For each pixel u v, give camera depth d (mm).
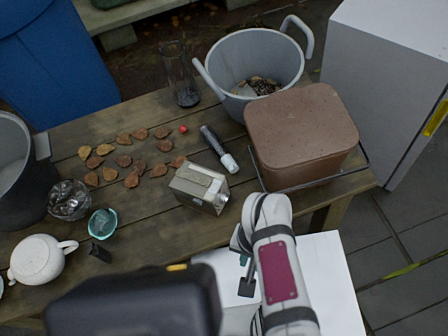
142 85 2221
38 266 826
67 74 1633
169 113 1090
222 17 2422
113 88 2025
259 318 562
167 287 205
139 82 2235
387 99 1262
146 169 1010
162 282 211
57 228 955
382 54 1120
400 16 1104
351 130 767
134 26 2478
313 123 785
